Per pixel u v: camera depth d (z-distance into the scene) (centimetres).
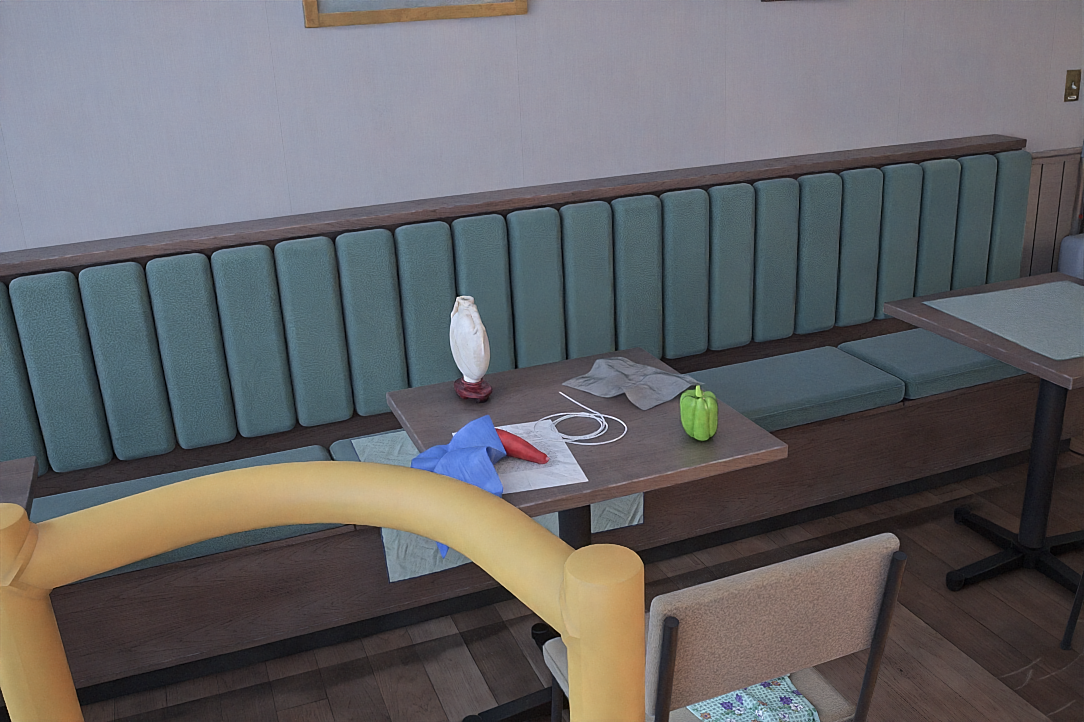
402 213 274.4
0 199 250.7
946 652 251.0
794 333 338.0
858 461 309.8
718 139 319.8
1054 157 372.2
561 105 297.3
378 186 285.1
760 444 197.2
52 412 252.0
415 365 284.7
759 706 165.3
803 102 326.9
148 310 254.1
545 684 247.9
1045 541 283.3
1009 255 353.5
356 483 125.9
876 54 331.4
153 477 261.9
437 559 259.3
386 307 275.9
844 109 333.5
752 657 147.6
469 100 286.9
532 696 235.9
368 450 271.5
